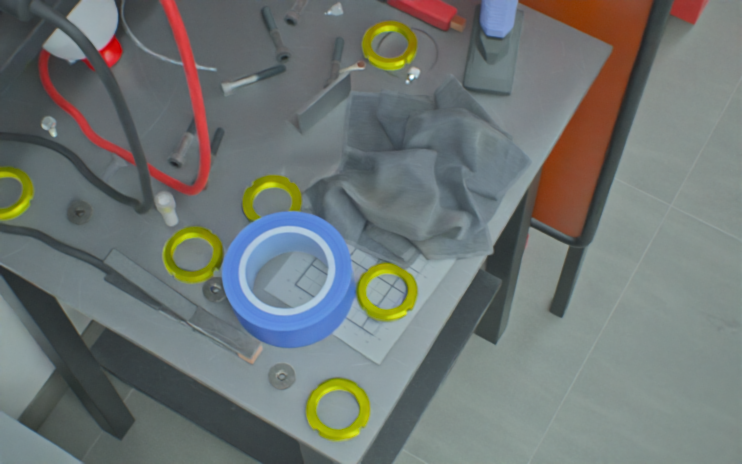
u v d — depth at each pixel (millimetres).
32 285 1407
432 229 1145
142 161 933
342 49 1258
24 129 1234
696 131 2134
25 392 1831
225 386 1108
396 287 1144
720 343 1959
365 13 1287
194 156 1216
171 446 1907
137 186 1202
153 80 1257
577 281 2013
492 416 1915
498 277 1742
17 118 1240
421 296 1139
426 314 1134
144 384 1685
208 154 1031
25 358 1778
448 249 1157
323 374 1111
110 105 1245
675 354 1953
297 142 1220
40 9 774
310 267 1155
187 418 1663
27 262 1168
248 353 1100
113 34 1243
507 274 1716
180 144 1208
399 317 1125
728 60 2197
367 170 1176
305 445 1192
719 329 1970
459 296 1142
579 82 1243
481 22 1198
